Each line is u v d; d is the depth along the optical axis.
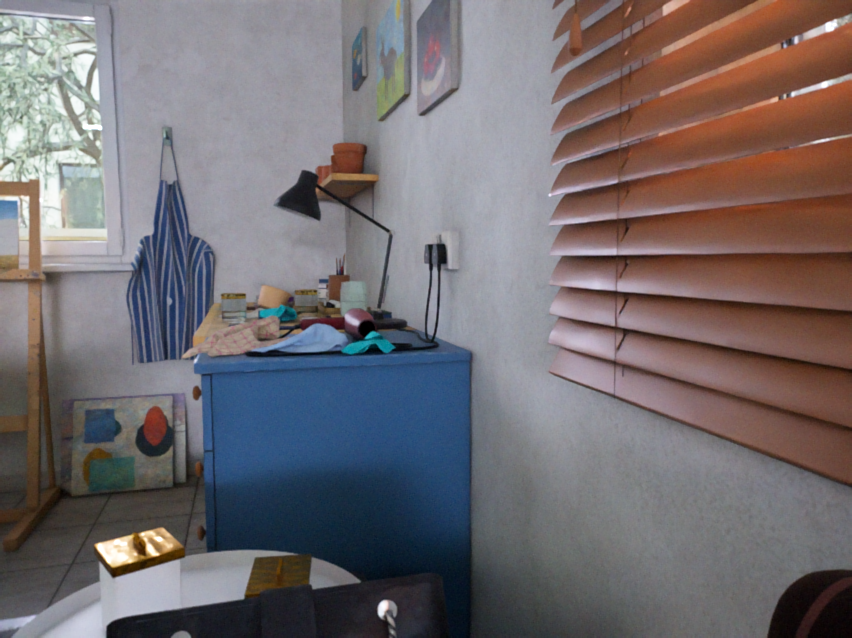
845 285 0.483
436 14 1.602
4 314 2.889
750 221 0.577
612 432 0.922
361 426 1.429
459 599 1.524
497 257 1.318
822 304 0.495
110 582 0.921
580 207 0.854
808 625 0.362
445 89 1.551
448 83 1.527
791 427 0.542
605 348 0.797
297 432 1.394
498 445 1.342
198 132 3.030
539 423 1.151
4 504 2.802
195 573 1.132
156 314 2.982
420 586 0.722
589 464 0.987
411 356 1.432
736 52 0.574
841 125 0.478
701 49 0.632
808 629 0.361
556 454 1.091
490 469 1.391
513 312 1.247
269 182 3.129
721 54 0.594
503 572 1.337
